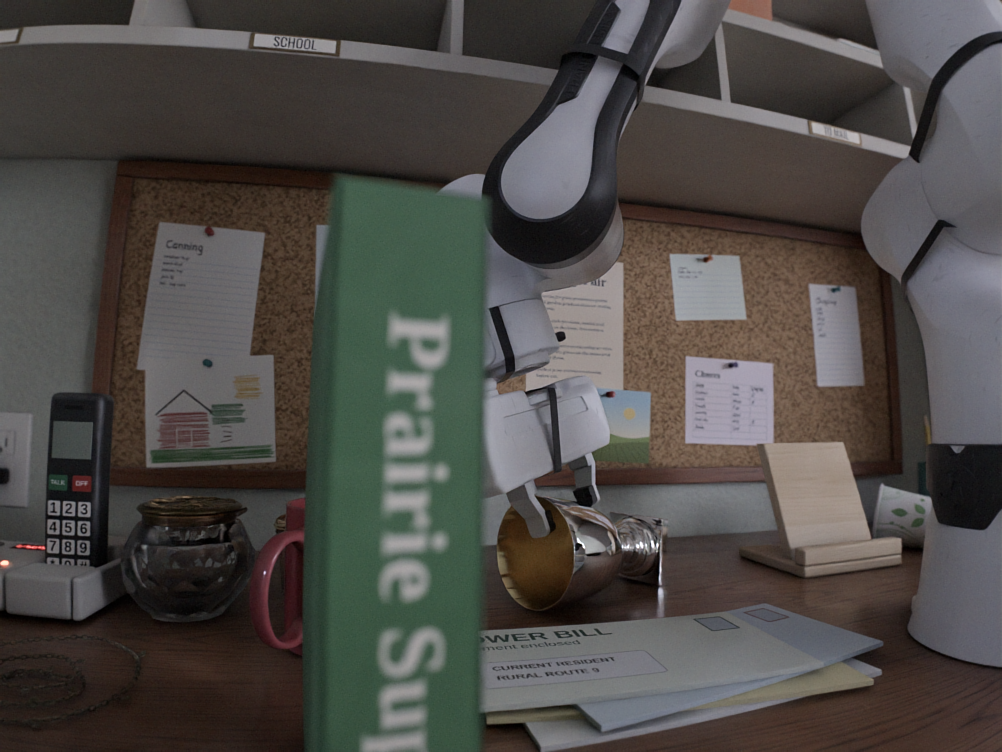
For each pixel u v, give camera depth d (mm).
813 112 742
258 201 673
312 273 679
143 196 642
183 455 622
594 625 381
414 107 555
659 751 240
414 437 111
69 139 587
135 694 273
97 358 607
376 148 640
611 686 286
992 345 319
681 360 778
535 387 725
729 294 807
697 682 287
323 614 102
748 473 776
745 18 582
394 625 106
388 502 108
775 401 806
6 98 488
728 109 560
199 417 631
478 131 602
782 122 575
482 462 116
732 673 297
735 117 561
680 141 613
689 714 269
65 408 411
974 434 326
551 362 734
